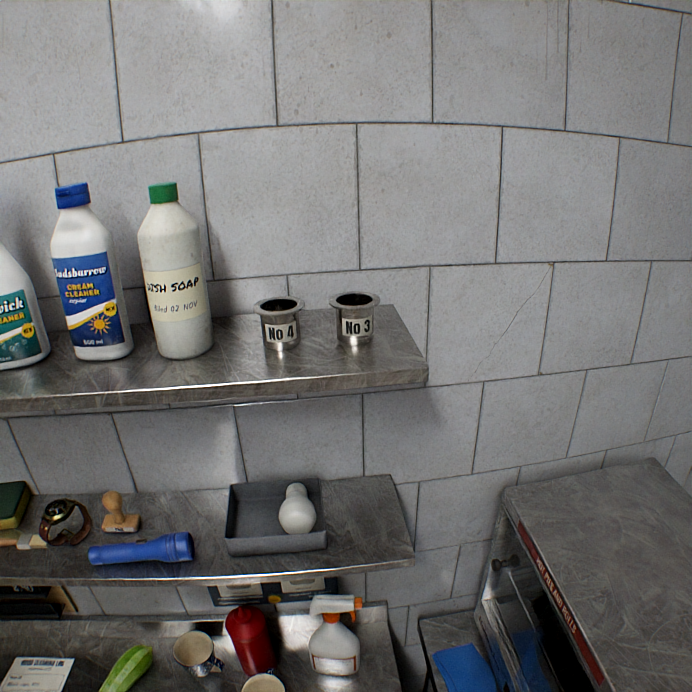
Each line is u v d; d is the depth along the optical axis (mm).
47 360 553
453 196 646
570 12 548
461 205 653
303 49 538
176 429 744
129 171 570
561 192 662
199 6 495
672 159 659
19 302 506
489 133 614
